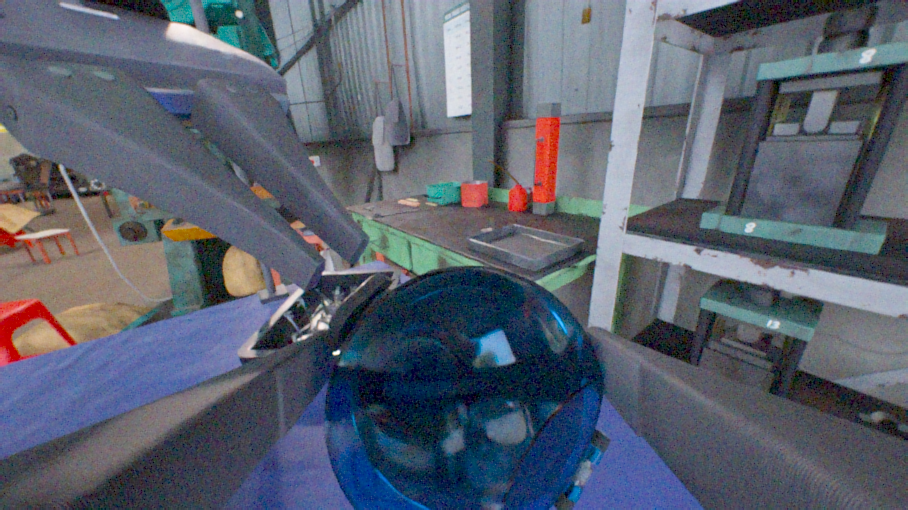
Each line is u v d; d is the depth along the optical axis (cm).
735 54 94.0
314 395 8.5
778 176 52.6
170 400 5.4
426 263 107.5
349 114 331.5
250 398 6.0
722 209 62.8
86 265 339.6
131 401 44.1
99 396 45.3
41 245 345.8
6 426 40.9
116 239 440.9
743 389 5.3
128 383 47.6
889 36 72.5
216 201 9.6
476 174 160.5
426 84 214.4
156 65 11.6
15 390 47.3
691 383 5.5
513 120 148.0
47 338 176.5
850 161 46.3
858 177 45.7
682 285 107.8
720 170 92.5
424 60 208.2
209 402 5.3
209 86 12.6
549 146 110.4
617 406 7.5
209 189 9.5
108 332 188.9
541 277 68.7
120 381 48.2
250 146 12.6
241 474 5.7
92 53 10.0
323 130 412.0
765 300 59.2
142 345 57.0
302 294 61.2
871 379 70.0
